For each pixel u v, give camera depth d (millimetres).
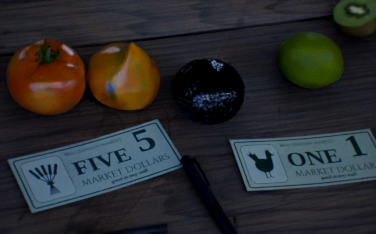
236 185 787
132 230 720
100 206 746
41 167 764
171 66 892
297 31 968
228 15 968
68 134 801
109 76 808
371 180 818
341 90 906
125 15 939
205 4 976
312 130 855
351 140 851
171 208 756
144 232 723
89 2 946
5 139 785
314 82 869
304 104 881
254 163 807
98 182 764
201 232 742
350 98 899
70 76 779
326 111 879
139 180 772
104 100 816
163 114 839
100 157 786
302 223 767
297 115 868
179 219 749
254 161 809
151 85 820
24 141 786
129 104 817
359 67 938
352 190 805
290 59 863
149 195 763
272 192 788
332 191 800
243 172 795
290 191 792
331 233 764
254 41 943
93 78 816
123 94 809
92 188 758
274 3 998
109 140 802
